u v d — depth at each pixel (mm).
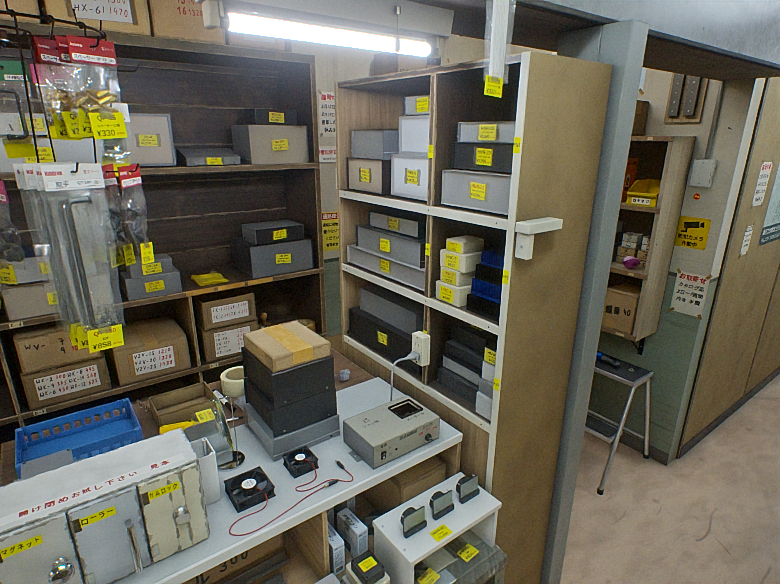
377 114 1515
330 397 1146
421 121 1214
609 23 1046
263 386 1109
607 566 1999
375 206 1603
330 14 795
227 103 2070
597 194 1126
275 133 1916
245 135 1881
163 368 1886
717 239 2209
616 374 2433
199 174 2077
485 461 1190
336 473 1059
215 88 2026
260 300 2410
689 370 2432
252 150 1880
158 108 1919
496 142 1044
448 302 1212
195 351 1951
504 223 995
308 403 1112
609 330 2487
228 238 2229
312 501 978
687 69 1730
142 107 1885
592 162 1081
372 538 1192
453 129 1150
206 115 2033
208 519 931
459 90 1130
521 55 894
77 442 1168
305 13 779
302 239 2124
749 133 2094
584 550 2075
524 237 968
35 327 1661
